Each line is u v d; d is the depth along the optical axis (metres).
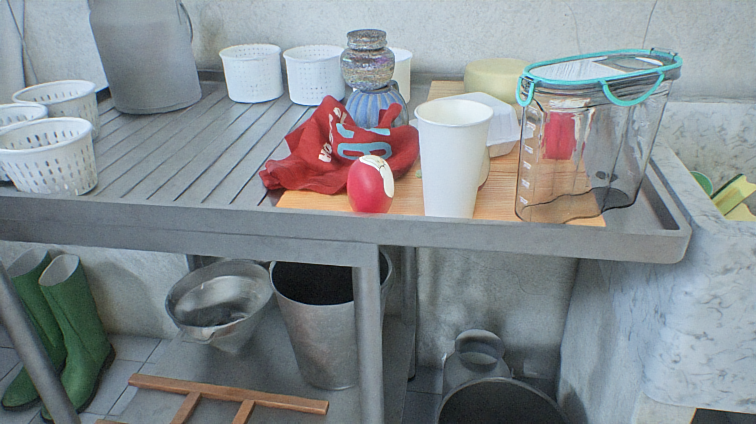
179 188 0.750
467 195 0.617
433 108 0.629
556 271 1.339
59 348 1.597
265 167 0.803
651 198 0.664
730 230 0.635
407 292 1.369
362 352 0.760
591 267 1.176
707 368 0.733
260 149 0.863
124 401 1.509
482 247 0.607
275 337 1.404
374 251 0.659
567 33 1.045
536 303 1.402
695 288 0.675
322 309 1.075
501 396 1.190
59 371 1.596
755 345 0.700
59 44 1.235
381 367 0.789
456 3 1.050
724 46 1.013
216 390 1.232
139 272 1.583
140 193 0.739
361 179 0.630
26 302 1.486
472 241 0.605
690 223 0.668
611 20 1.020
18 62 1.262
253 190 0.738
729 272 0.650
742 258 0.637
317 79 1.012
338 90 1.046
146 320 1.690
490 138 0.774
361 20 1.097
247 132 0.931
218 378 1.287
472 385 1.171
